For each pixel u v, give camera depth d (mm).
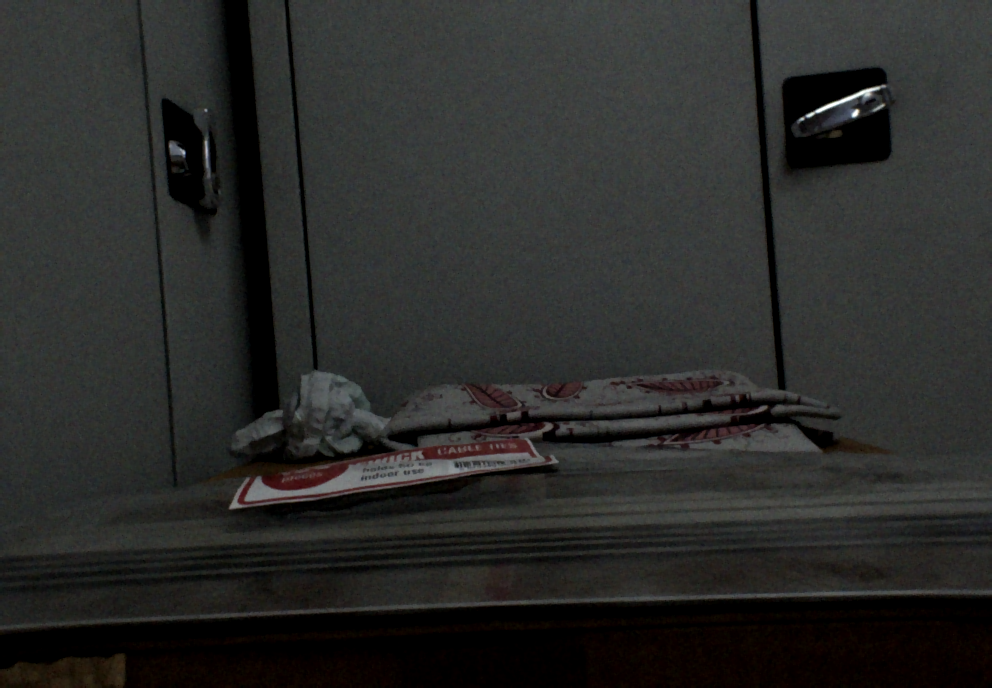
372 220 702
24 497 411
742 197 675
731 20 677
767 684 216
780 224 672
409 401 526
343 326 704
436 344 696
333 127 706
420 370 698
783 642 216
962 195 660
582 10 688
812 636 215
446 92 697
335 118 705
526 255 690
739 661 217
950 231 660
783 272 671
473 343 694
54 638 236
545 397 568
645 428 442
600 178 685
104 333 497
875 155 664
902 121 664
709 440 438
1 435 397
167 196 597
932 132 662
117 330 512
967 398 658
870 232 665
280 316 708
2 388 400
